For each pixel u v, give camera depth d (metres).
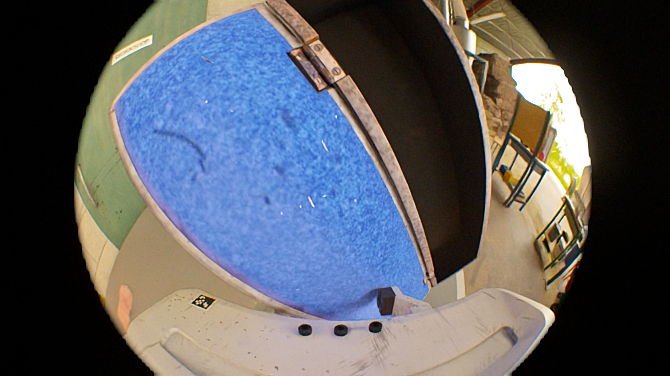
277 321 0.054
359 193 0.084
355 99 0.071
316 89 0.067
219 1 0.351
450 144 0.136
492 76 3.361
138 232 0.316
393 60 0.101
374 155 0.089
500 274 0.748
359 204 0.085
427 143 0.138
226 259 0.053
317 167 0.070
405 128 0.131
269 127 0.058
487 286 0.719
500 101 3.617
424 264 0.160
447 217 0.188
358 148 0.081
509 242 0.958
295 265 0.070
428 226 0.191
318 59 0.060
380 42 0.093
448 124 0.120
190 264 0.304
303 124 0.065
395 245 0.109
